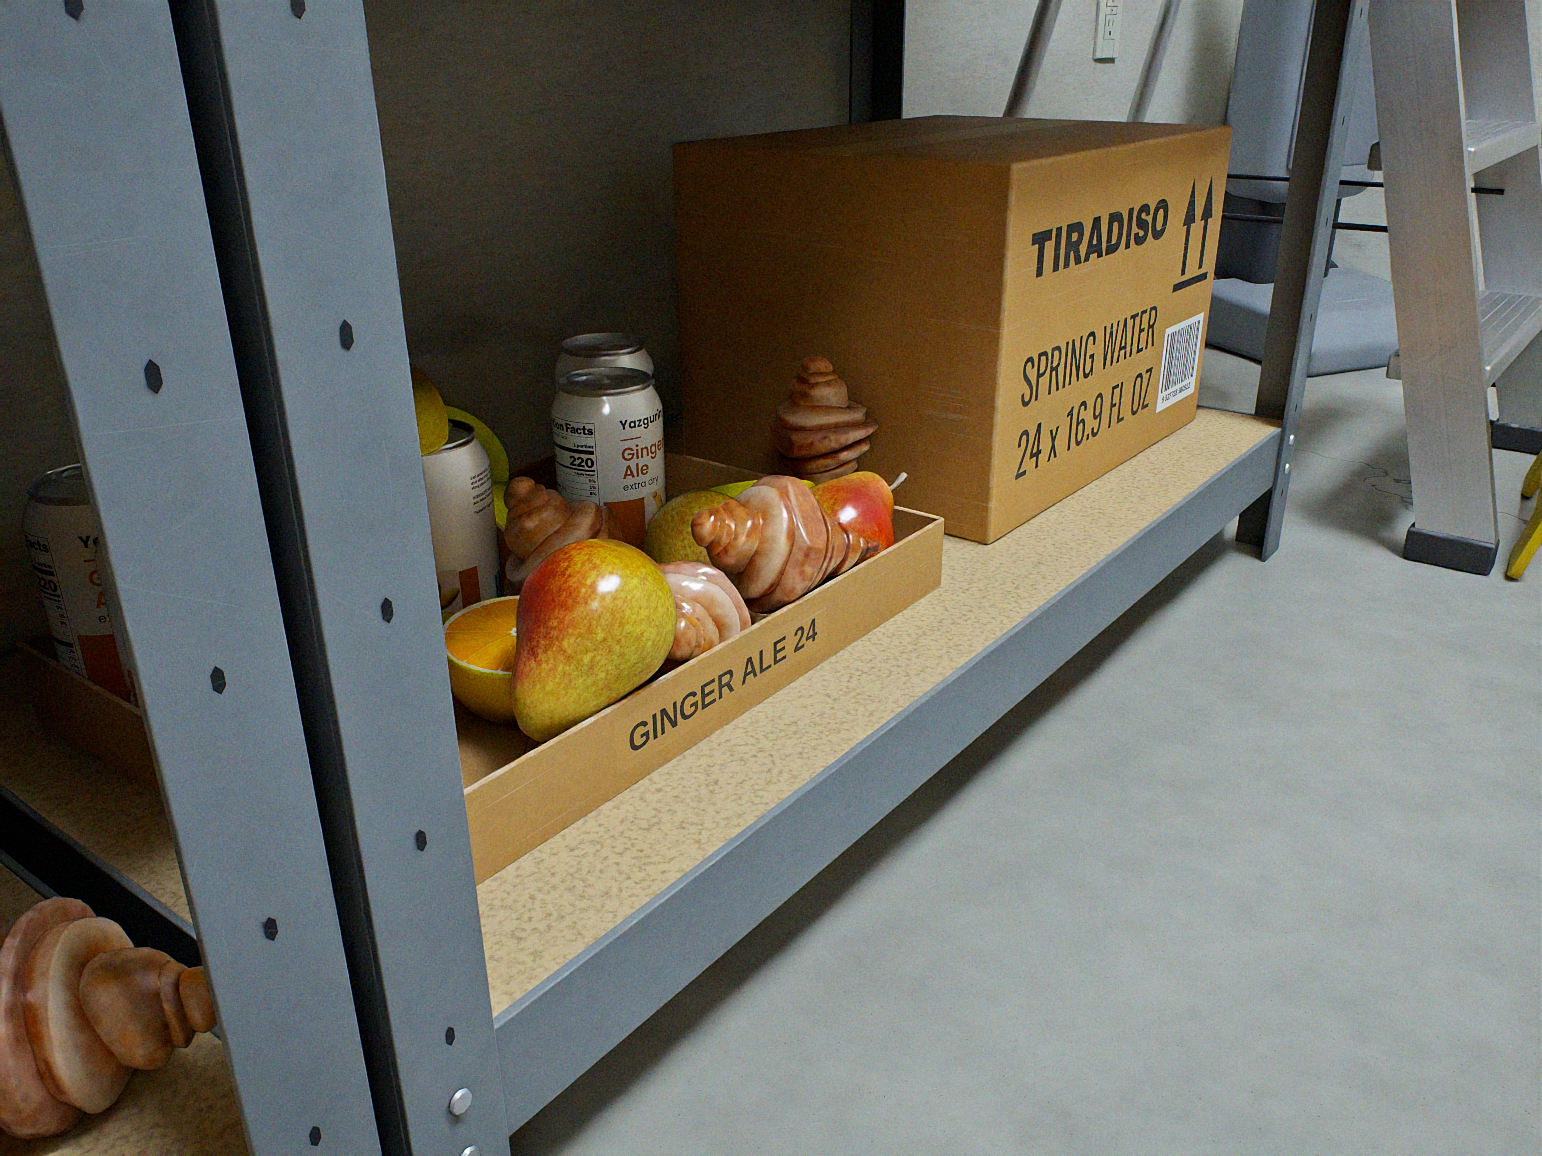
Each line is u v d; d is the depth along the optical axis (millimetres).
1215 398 1583
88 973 386
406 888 375
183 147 270
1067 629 769
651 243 1052
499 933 475
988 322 770
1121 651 946
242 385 313
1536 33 1760
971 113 1413
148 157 265
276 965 343
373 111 304
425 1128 407
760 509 636
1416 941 645
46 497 556
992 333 771
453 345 914
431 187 866
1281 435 1055
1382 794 768
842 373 852
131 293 269
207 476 293
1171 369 1006
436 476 618
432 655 361
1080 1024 594
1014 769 798
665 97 1025
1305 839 727
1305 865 704
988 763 804
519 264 945
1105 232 846
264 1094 350
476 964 407
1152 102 1803
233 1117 396
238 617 308
